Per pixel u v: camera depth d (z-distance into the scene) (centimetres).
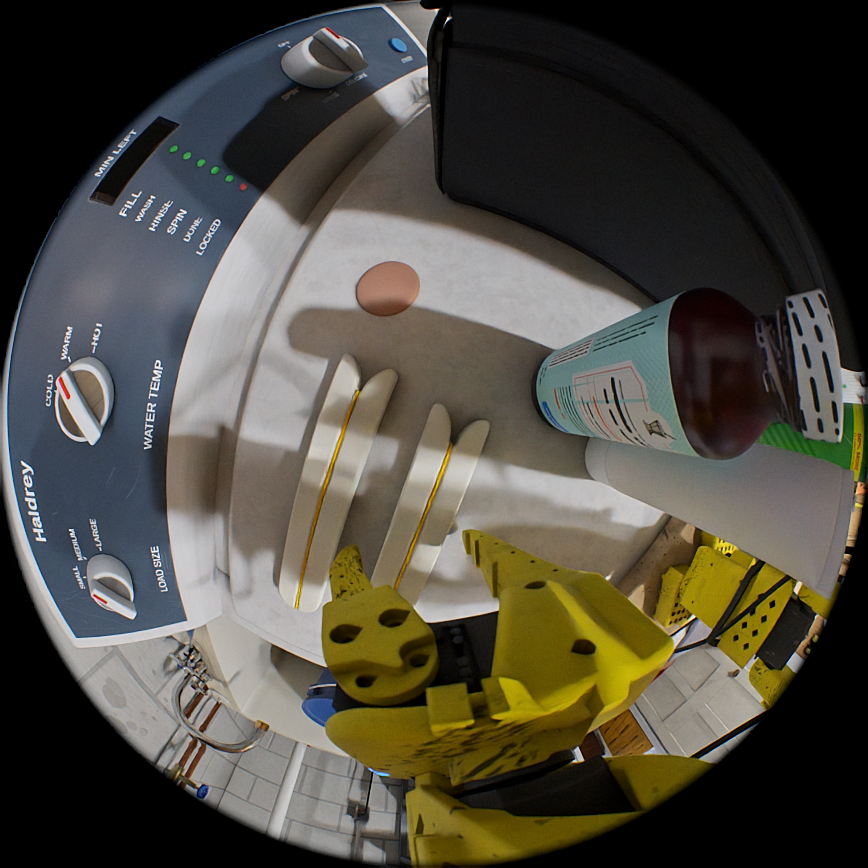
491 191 8.6
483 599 12.9
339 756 49.2
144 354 7.2
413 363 11.8
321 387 11.7
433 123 5.1
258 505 12.2
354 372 10.9
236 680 26.8
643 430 5.1
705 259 5.1
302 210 12.1
